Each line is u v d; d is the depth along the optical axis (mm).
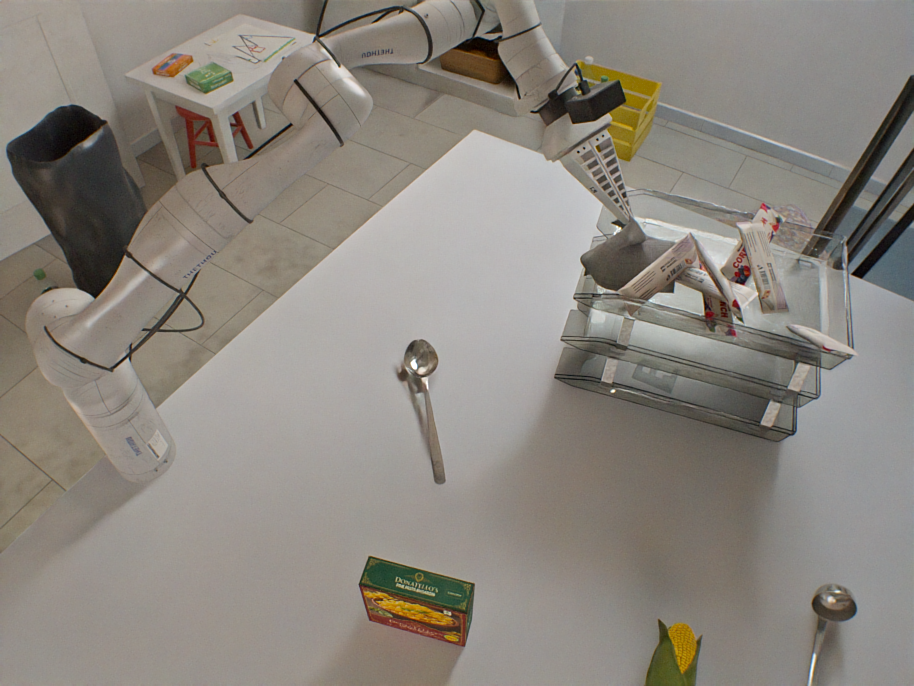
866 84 2539
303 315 1213
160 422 968
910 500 984
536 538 945
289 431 1054
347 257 1313
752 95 2832
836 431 1066
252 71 2378
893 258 2523
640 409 1091
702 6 2699
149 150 2918
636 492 994
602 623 868
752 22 2631
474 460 1026
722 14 2676
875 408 1096
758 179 2840
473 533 949
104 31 2498
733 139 3004
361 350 1162
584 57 3152
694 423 1074
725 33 2721
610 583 904
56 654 823
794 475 1013
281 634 852
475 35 934
